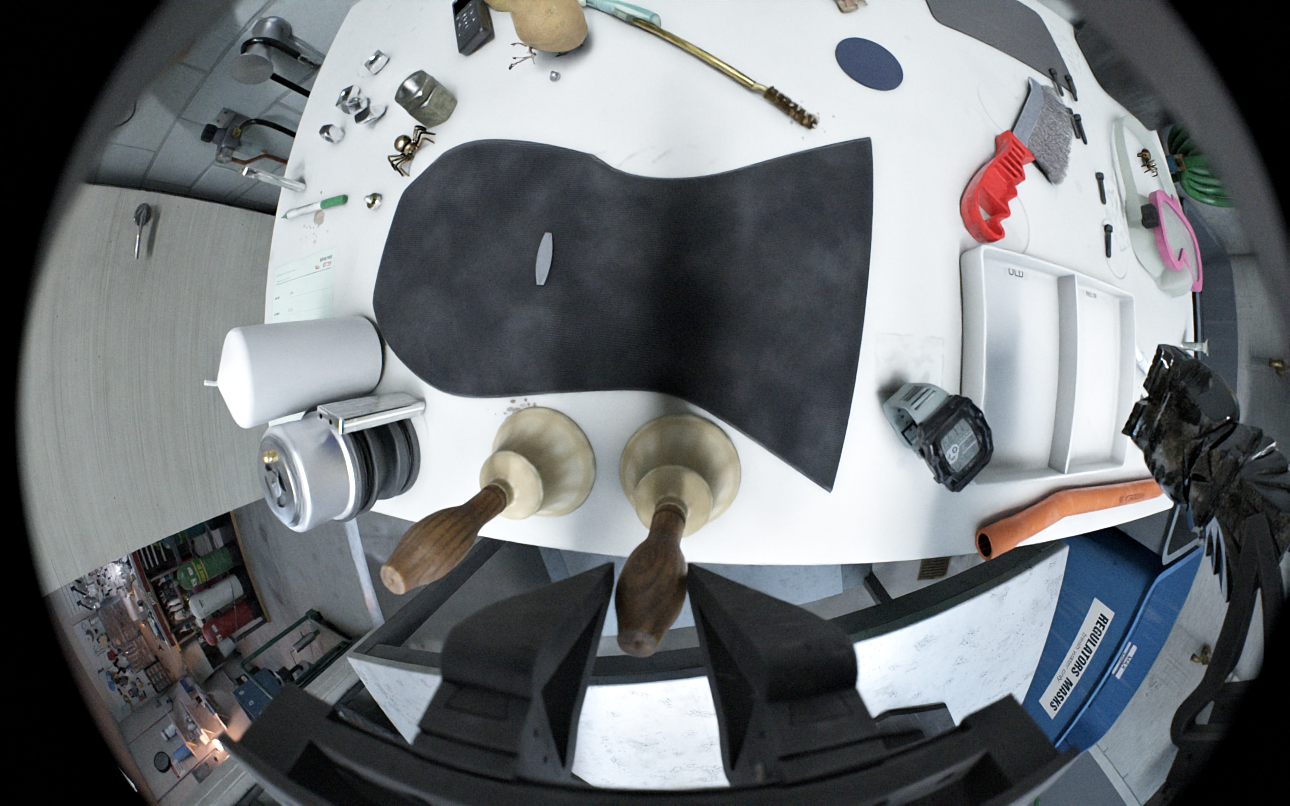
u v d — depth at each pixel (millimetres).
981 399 205
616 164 234
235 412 150
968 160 203
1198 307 240
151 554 1218
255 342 152
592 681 317
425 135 242
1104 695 522
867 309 232
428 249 248
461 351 256
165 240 328
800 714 52
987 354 221
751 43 208
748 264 230
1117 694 456
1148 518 410
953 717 284
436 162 239
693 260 233
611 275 239
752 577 878
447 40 224
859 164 211
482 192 239
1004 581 259
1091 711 546
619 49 218
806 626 70
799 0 193
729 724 76
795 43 204
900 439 240
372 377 260
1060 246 200
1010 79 176
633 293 239
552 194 235
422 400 273
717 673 91
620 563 906
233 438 714
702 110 222
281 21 157
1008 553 293
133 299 267
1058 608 684
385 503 293
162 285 362
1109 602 478
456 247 246
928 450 174
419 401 267
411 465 273
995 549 218
